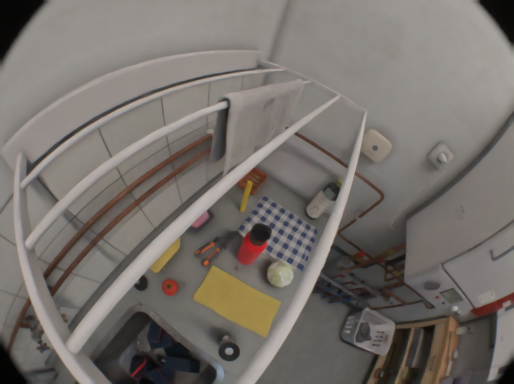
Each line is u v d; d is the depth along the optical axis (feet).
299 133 2.047
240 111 0.683
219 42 0.968
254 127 0.890
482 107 0.529
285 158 2.595
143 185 1.302
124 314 1.285
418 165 1.456
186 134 1.422
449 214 1.112
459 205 0.998
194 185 2.115
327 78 1.490
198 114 0.526
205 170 2.135
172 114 1.128
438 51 0.571
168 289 1.525
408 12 0.479
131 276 0.226
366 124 1.590
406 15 0.519
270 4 0.914
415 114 1.165
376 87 1.258
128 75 0.574
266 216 2.504
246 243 1.562
